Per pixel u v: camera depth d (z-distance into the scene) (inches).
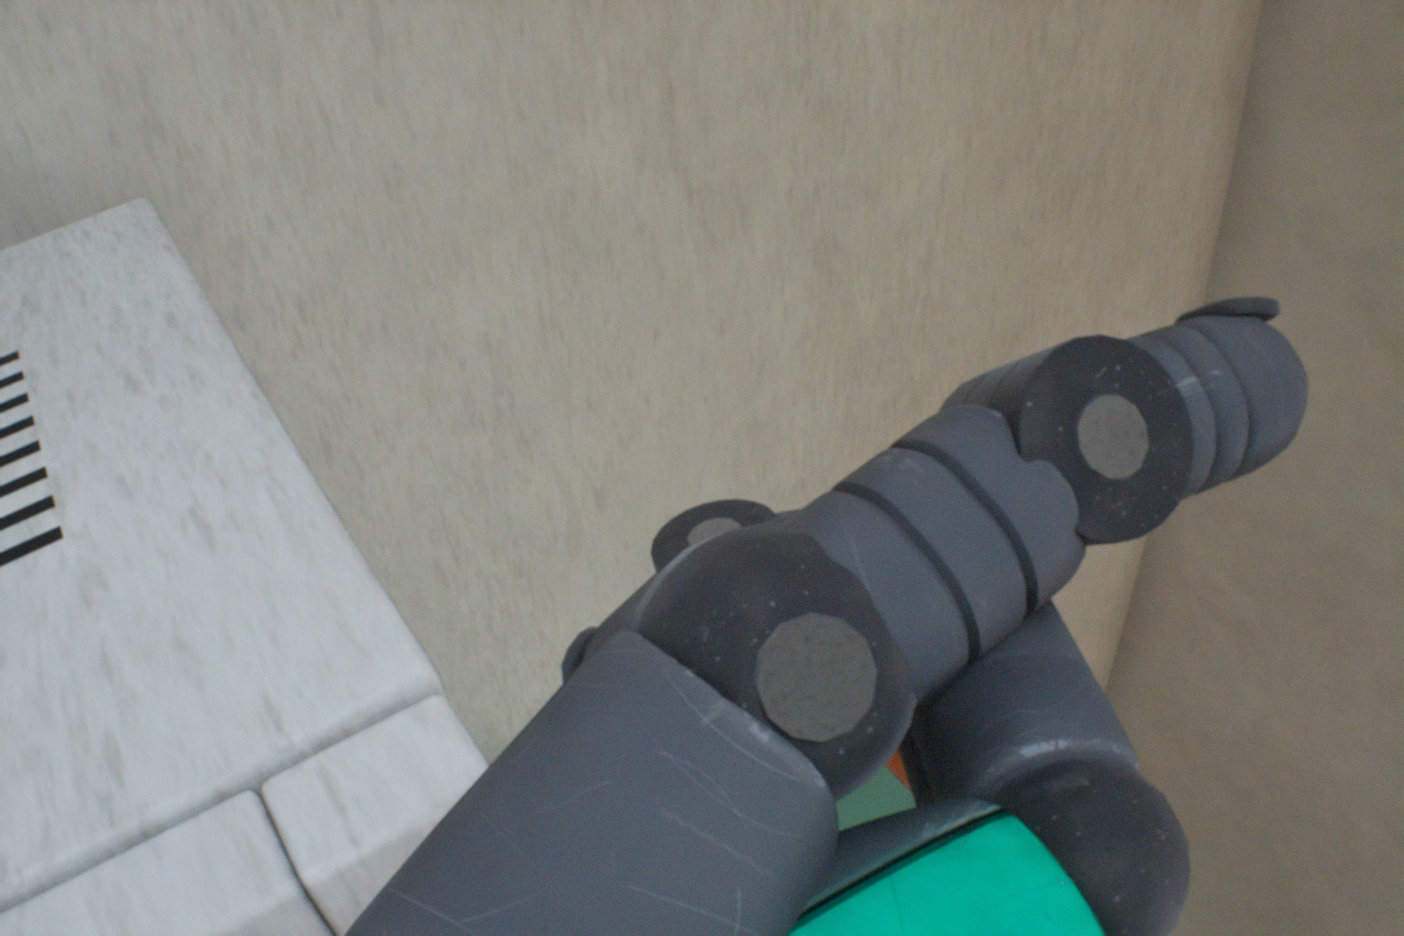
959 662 4.49
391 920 3.86
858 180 29.56
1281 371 4.96
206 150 19.51
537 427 27.59
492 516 28.22
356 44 20.13
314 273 22.07
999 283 35.52
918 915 3.83
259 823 8.13
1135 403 4.68
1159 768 59.19
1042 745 4.48
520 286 25.17
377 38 20.30
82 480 11.60
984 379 5.15
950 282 34.04
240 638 9.64
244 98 19.43
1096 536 4.57
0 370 13.57
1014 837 4.07
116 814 8.22
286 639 9.60
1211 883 59.02
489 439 26.91
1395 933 48.01
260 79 19.42
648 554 32.41
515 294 25.20
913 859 4.03
